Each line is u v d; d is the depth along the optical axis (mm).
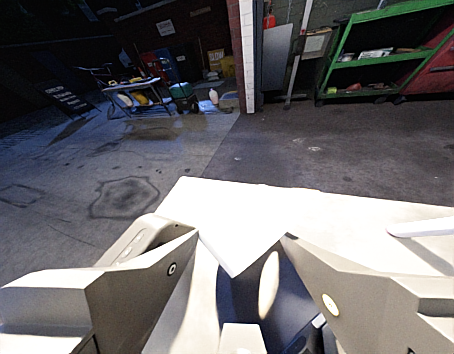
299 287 136
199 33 3543
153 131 2139
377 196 861
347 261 60
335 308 55
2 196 1574
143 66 4463
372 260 141
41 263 925
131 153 1770
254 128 1691
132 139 2063
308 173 1075
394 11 1000
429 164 955
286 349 109
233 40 1322
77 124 3125
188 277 157
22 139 3037
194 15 3253
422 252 139
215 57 3918
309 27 1401
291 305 128
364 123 1396
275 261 154
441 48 1105
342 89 1704
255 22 1182
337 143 1257
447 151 1004
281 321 123
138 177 1398
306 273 74
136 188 1288
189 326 130
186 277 158
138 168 1509
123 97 2397
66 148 2248
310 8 1195
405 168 965
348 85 1750
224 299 139
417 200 806
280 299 132
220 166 1306
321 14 1310
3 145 2957
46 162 2006
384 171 976
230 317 130
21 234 1131
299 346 104
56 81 2925
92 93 6267
